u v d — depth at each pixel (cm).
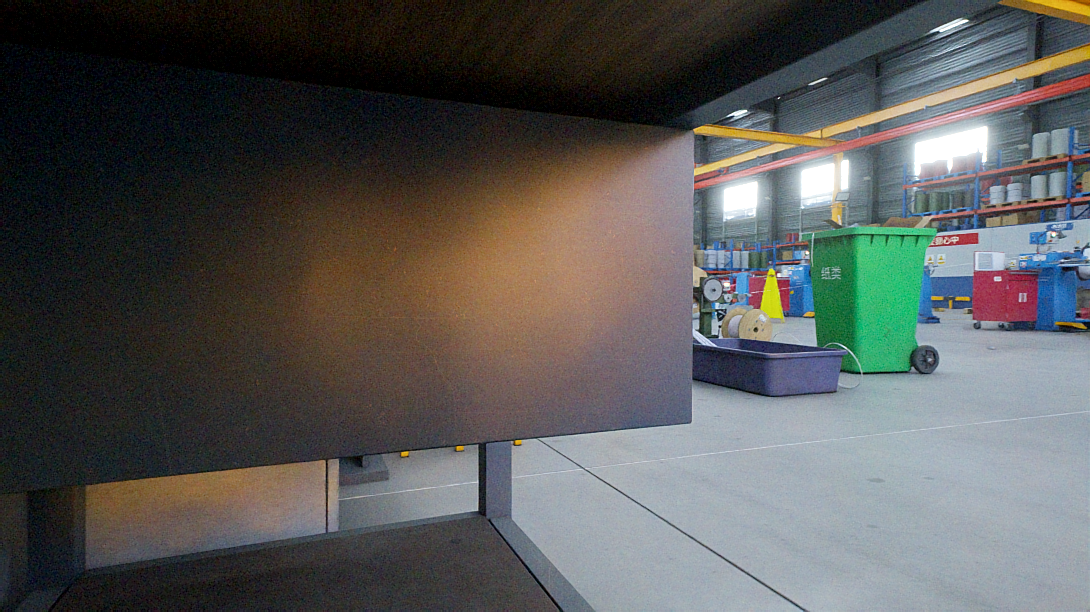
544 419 51.8
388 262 46.6
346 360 45.6
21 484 38.6
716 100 48.4
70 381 39.4
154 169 40.8
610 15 40.1
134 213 40.4
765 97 47.7
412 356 47.4
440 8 39.2
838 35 37.2
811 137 1373.2
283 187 43.7
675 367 56.7
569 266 52.3
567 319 52.4
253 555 92.3
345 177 45.2
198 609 77.2
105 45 45.9
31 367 38.6
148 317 40.8
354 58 47.7
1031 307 884.2
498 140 49.6
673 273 56.3
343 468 185.8
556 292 51.9
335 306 45.2
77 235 39.3
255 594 80.7
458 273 48.6
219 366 42.5
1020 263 915.1
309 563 89.4
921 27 35.4
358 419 46.0
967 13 33.8
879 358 417.6
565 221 52.1
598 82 52.9
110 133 39.8
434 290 48.0
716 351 363.3
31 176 38.4
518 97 57.0
